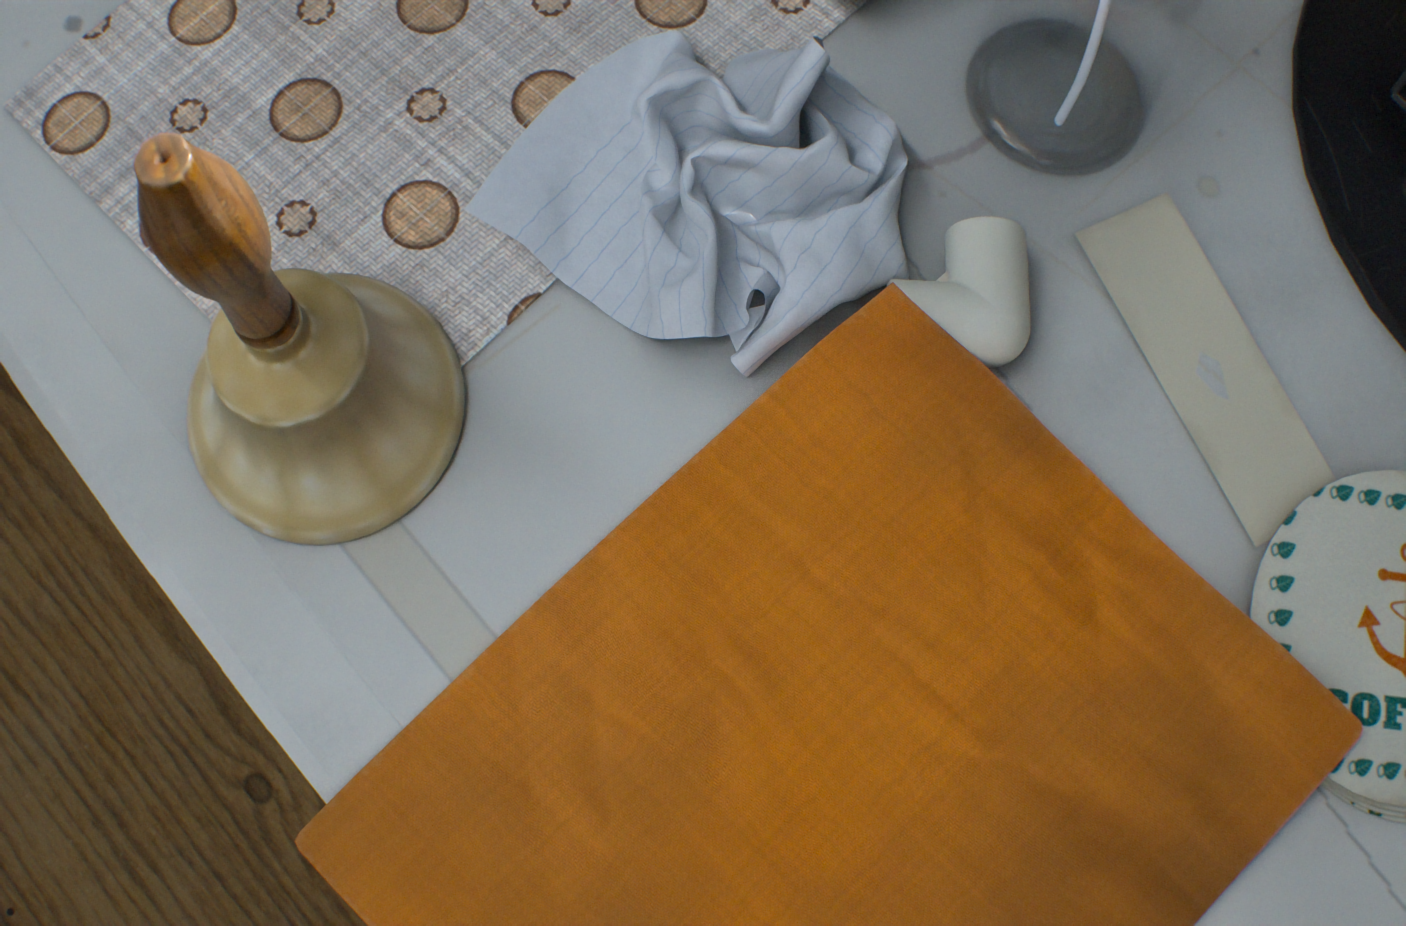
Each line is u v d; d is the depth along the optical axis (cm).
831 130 46.0
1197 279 48.6
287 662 44.6
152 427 46.6
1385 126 49.8
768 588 45.4
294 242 48.2
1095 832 43.5
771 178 46.2
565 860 43.0
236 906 113.6
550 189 48.6
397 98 49.8
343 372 41.2
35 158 49.2
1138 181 49.8
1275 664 44.4
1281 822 43.5
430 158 49.2
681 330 46.0
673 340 47.7
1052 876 43.1
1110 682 44.8
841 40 51.0
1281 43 51.6
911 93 50.5
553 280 48.0
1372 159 49.4
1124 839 43.4
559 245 48.1
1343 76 50.4
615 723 44.1
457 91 49.9
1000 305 45.7
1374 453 47.2
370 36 50.5
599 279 48.1
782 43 50.7
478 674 44.5
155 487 46.0
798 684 44.6
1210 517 46.5
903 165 47.5
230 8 50.8
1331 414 47.6
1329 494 46.2
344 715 44.2
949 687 44.5
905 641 45.0
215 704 118.0
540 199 48.3
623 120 49.6
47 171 49.0
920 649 44.9
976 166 49.7
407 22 50.7
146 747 116.9
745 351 46.2
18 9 50.9
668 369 47.4
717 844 43.2
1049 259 48.8
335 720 44.1
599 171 49.1
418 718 44.0
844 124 48.5
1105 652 45.0
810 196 46.8
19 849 114.2
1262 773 43.8
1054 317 48.3
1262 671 44.4
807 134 48.6
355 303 42.0
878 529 46.0
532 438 46.7
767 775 43.8
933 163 49.7
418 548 45.6
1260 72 51.2
